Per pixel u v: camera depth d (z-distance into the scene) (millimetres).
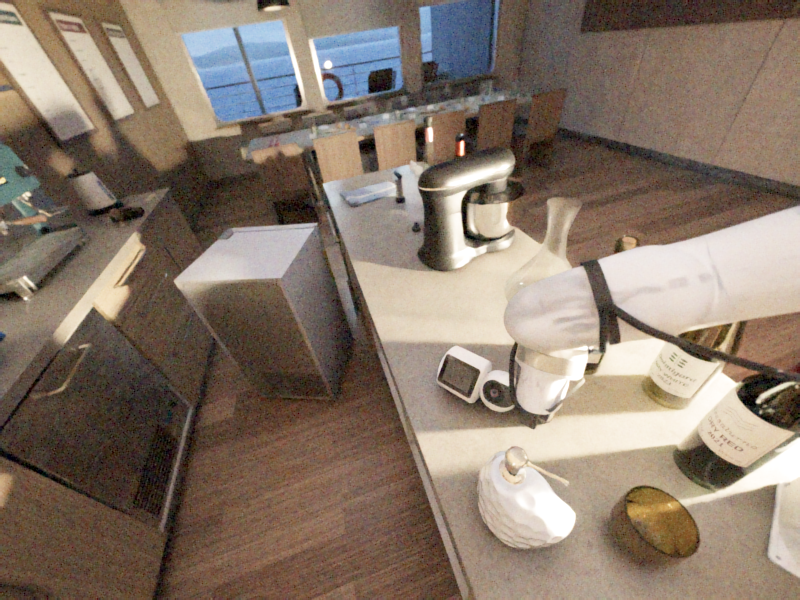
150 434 1299
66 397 989
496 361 700
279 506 1368
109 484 1051
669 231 2600
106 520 1000
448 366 618
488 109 3281
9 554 740
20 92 1926
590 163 3937
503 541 443
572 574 421
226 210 4219
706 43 3016
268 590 1157
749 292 239
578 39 4257
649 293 247
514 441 563
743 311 250
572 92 4577
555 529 378
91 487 987
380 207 1422
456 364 609
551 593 410
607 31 3864
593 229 2764
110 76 2991
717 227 2562
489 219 938
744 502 458
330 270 1697
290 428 1647
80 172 1724
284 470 1484
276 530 1300
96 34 2999
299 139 3555
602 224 2809
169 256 1853
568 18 4311
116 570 984
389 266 1044
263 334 1429
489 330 774
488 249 1015
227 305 1330
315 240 1505
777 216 238
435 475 536
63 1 2641
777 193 2839
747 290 240
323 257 1610
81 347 1085
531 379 368
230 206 4319
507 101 3286
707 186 3113
